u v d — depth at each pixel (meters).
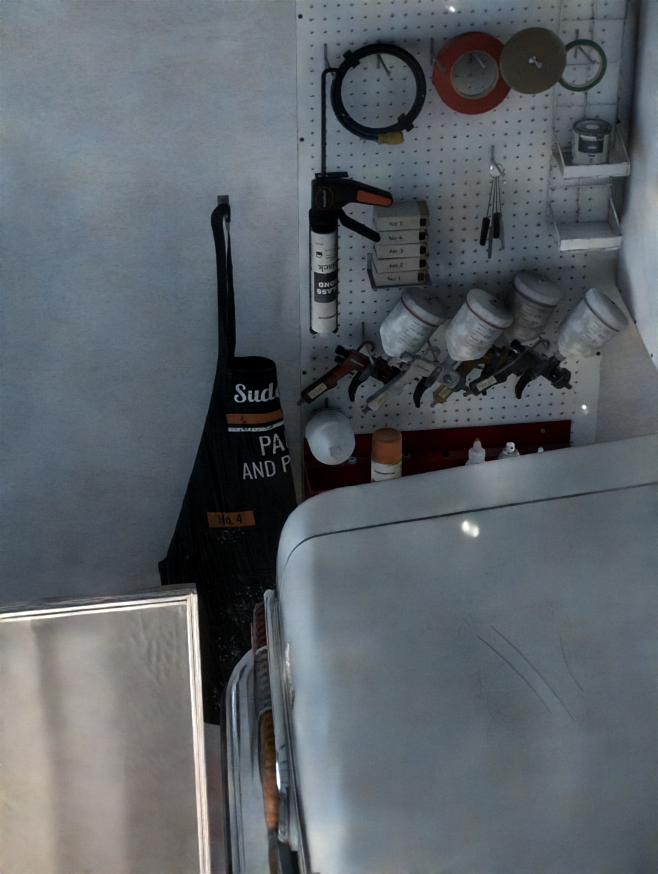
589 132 3.795
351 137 3.844
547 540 2.506
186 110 3.801
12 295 3.975
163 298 4.015
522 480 2.636
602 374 4.229
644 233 3.854
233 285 4.016
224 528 4.210
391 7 3.710
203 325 4.059
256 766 2.703
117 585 4.392
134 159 3.844
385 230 3.877
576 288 4.081
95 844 4.064
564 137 3.893
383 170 3.889
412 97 3.813
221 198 3.907
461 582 2.449
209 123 3.820
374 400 4.040
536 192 3.952
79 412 4.140
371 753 2.202
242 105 3.807
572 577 2.432
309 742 2.277
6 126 3.779
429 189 3.922
